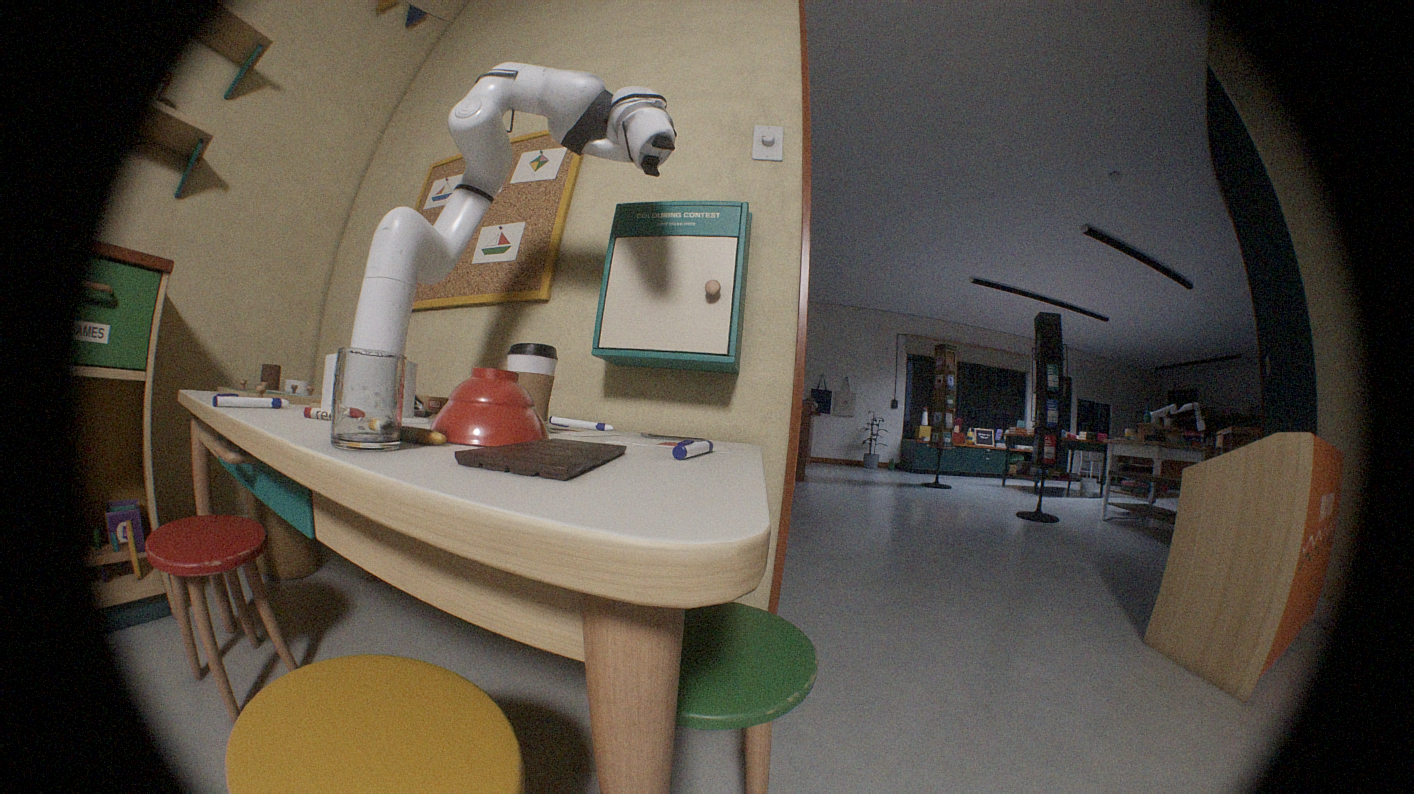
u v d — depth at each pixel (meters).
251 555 0.267
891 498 3.301
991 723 0.490
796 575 1.403
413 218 0.344
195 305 0.352
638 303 0.633
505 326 0.801
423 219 0.366
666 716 0.159
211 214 0.317
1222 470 0.403
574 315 0.782
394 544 0.179
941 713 0.560
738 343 0.655
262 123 0.357
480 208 0.476
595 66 0.798
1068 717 0.421
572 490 0.164
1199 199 1.090
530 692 0.575
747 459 0.401
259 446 0.143
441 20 0.845
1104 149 1.385
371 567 0.183
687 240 0.626
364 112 0.764
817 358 6.618
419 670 0.243
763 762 0.332
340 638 0.484
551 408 0.784
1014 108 1.499
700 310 0.622
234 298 0.503
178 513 0.309
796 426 0.724
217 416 0.163
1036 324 2.511
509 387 0.300
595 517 0.127
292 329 0.778
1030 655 0.696
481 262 0.799
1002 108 1.549
